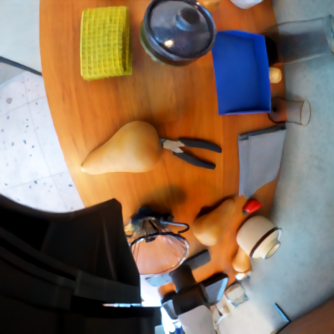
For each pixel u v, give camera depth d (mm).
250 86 239
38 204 1040
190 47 132
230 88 230
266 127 286
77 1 120
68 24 133
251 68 226
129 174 238
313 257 244
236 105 244
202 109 233
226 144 270
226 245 398
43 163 956
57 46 141
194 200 294
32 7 186
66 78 163
